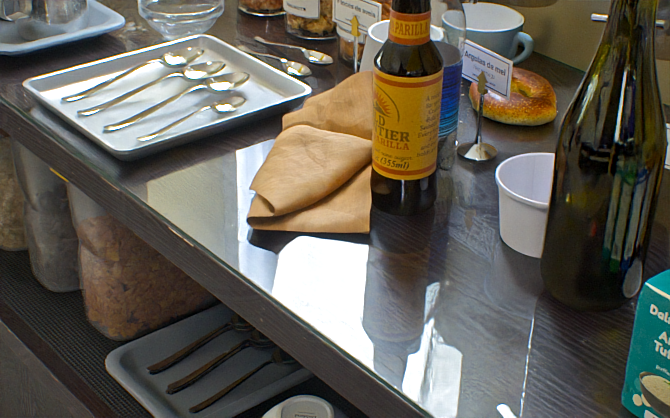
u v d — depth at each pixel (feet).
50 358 4.645
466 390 2.711
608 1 4.212
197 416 4.322
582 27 4.346
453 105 3.467
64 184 5.140
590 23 4.310
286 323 2.978
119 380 4.413
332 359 2.855
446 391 2.706
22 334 4.782
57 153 3.813
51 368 4.589
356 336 2.889
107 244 4.605
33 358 4.673
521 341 2.886
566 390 2.720
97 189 3.650
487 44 4.219
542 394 2.705
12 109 4.010
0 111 4.100
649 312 2.482
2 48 4.247
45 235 4.968
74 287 5.041
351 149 3.507
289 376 4.450
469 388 2.718
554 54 4.497
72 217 4.897
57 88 4.080
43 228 4.915
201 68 4.210
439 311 2.993
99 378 4.525
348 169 3.473
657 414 2.553
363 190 3.400
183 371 4.557
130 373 4.498
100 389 4.466
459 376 2.757
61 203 4.987
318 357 2.905
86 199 5.029
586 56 4.374
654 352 2.505
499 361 2.812
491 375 2.763
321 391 4.487
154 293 4.729
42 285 5.086
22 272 5.173
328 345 2.855
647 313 2.487
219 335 4.694
